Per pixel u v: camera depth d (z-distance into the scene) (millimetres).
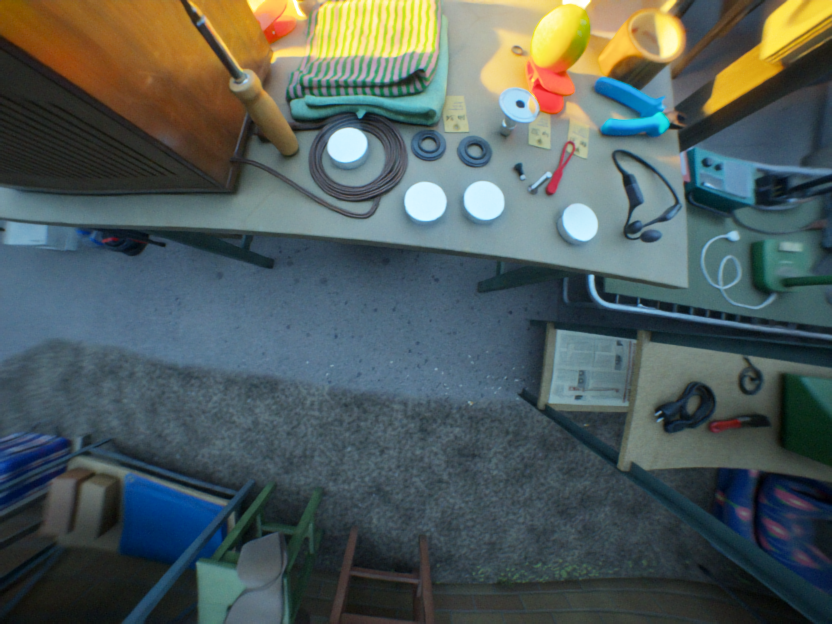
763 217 619
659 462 451
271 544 626
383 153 270
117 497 822
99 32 109
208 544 794
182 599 739
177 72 152
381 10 251
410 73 227
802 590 233
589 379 827
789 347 247
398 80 237
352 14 254
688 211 617
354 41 258
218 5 169
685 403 440
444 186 268
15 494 855
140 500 822
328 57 264
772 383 458
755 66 222
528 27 279
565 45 211
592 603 864
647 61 231
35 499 831
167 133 159
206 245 637
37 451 894
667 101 276
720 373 459
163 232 492
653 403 456
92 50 107
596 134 272
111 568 791
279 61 275
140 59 127
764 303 602
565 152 271
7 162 190
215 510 820
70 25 101
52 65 97
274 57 276
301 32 277
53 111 122
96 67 109
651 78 253
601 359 829
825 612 225
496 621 802
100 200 267
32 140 152
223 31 181
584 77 276
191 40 155
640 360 462
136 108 131
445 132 270
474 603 875
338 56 262
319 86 248
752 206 613
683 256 267
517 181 269
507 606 861
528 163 270
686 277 265
